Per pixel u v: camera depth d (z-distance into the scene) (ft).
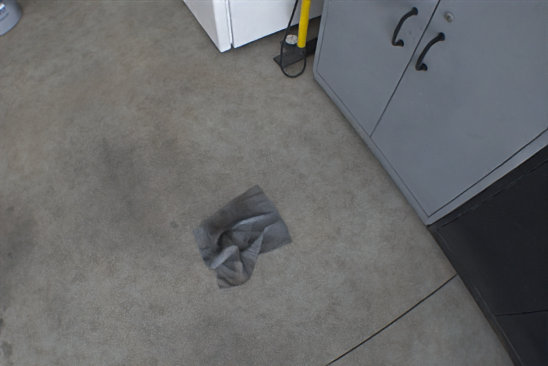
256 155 4.175
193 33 4.956
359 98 3.801
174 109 4.435
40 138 4.311
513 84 1.939
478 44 2.040
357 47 3.334
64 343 3.345
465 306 3.473
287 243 3.772
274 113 4.396
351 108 4.074
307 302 3.539
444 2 2.106
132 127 4.343
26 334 3.362
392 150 3.707
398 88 3.089
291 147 4.213
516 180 2.384
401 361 3.283
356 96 3.836
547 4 1.459
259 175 4.078
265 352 3.351
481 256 3.047
